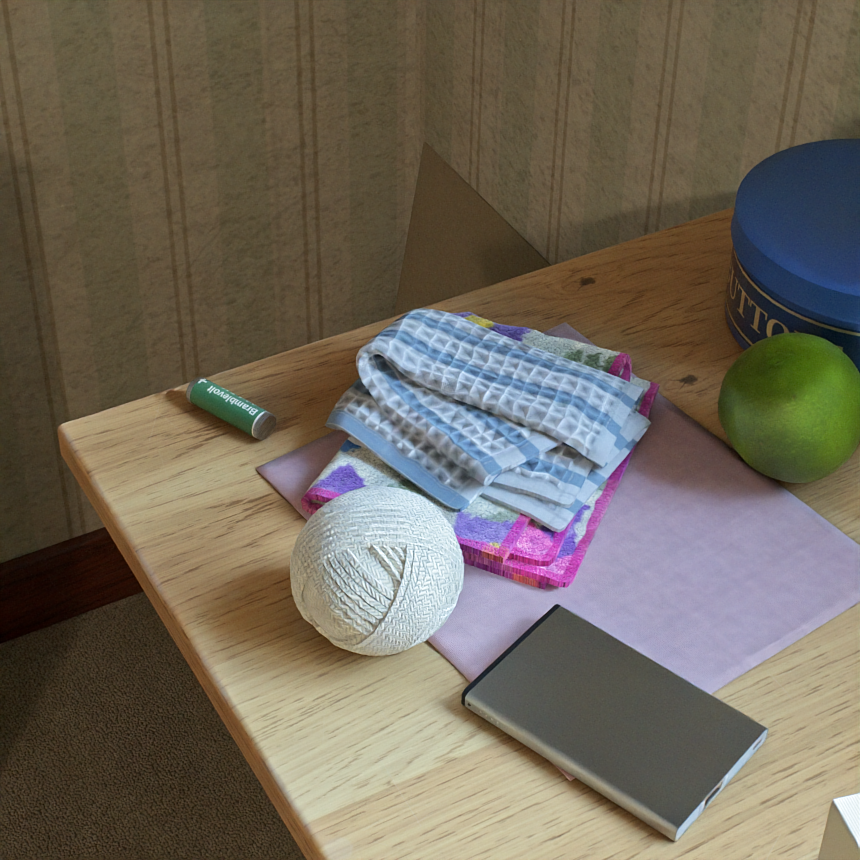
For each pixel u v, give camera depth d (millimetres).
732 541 876
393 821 751
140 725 1767
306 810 755
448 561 792
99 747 1746
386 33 1654
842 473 915
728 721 781
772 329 957
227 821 1683
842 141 1018
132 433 931
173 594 847
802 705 801
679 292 1028
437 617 794
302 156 1688
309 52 1625
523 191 1580
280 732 786
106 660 1829
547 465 880
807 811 758
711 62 1274
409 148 1746
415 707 797
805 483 909
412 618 783
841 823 526
